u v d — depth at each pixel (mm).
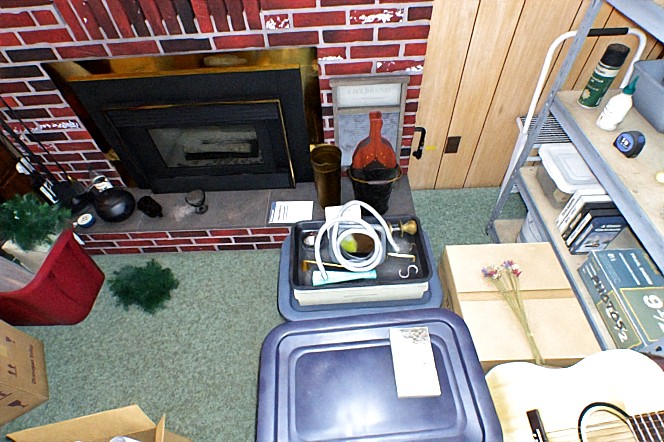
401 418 886
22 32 1326
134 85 1477
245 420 1410
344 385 943
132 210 1811
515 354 1045
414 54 1408
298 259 1273
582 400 715
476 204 2079
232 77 1454
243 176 1853
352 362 980
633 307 1017
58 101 1558
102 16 1287
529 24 1421
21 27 1314
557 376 777
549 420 771
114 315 1733
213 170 1815
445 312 1048
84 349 1629
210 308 1733
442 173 2067
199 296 1779
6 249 1504
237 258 1916
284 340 1029
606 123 1117
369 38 1360
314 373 966
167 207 1866
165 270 1737
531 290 1180
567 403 743
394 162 1552
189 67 1436
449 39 1468
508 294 1175
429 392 896
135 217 1831
